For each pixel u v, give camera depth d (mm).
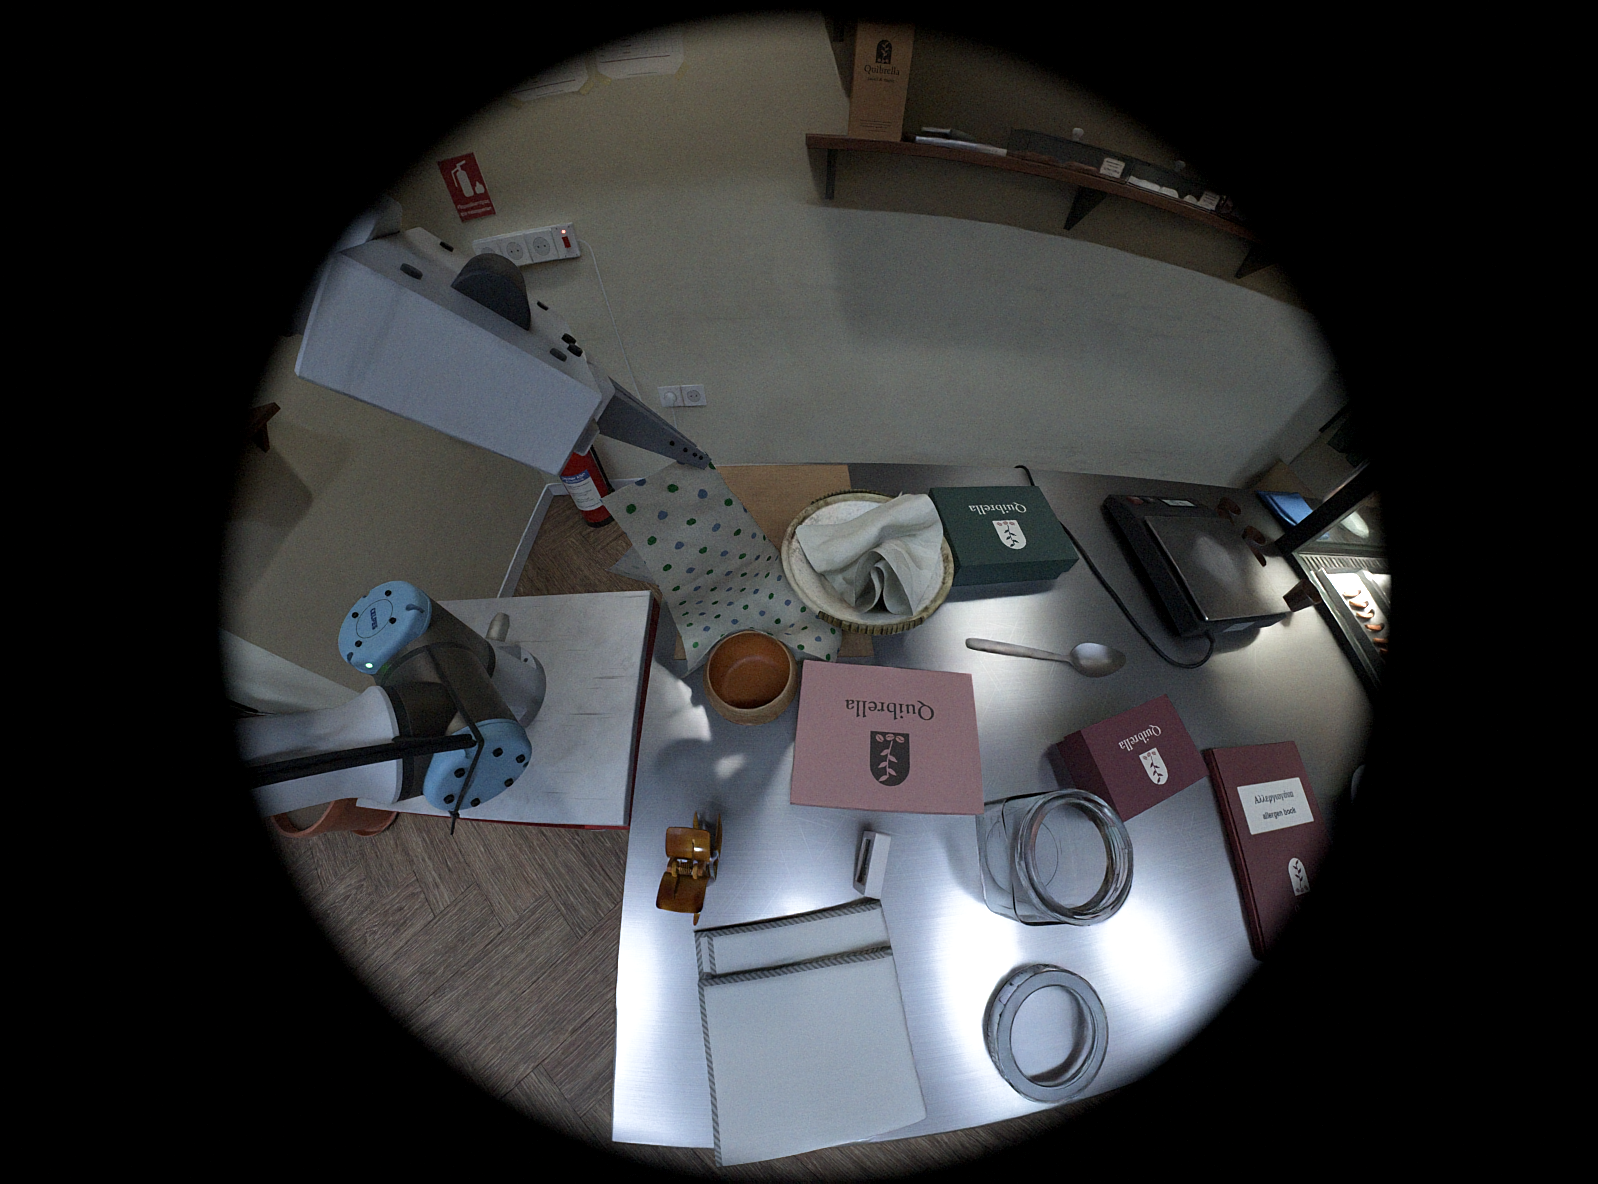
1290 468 1631
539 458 126
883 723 333
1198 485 599
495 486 1379
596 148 763
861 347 1287
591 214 894
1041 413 1499
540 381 110
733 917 290
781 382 1394
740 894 300
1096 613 451
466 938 875
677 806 335
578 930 922
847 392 1436
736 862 313
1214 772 341
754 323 1206
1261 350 1157
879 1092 213
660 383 1368
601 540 1639
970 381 1391
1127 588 473
